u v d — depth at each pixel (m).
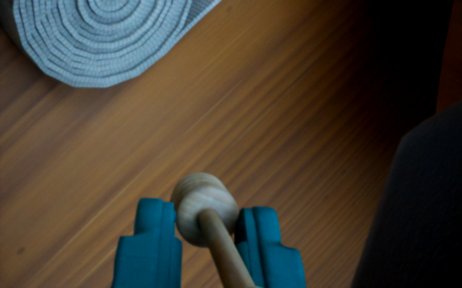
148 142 0.331
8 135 0.278
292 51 0.367
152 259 0.160
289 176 0.417
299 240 0.459
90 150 0.310
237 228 0.194
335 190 0.459
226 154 0.371
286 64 0.369
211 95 0.343
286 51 0.364
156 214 0.181
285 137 0.397
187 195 0.202
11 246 0.305
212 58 0.332
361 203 0.490
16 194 0.294
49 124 0.289
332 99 0.410
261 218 0.185
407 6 0.400
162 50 0.280
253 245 0.173
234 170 0.381
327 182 0.448
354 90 0.420
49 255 0.322
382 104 0.449
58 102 0.287
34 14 0.235
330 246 0.490
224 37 0.331
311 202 0.447
